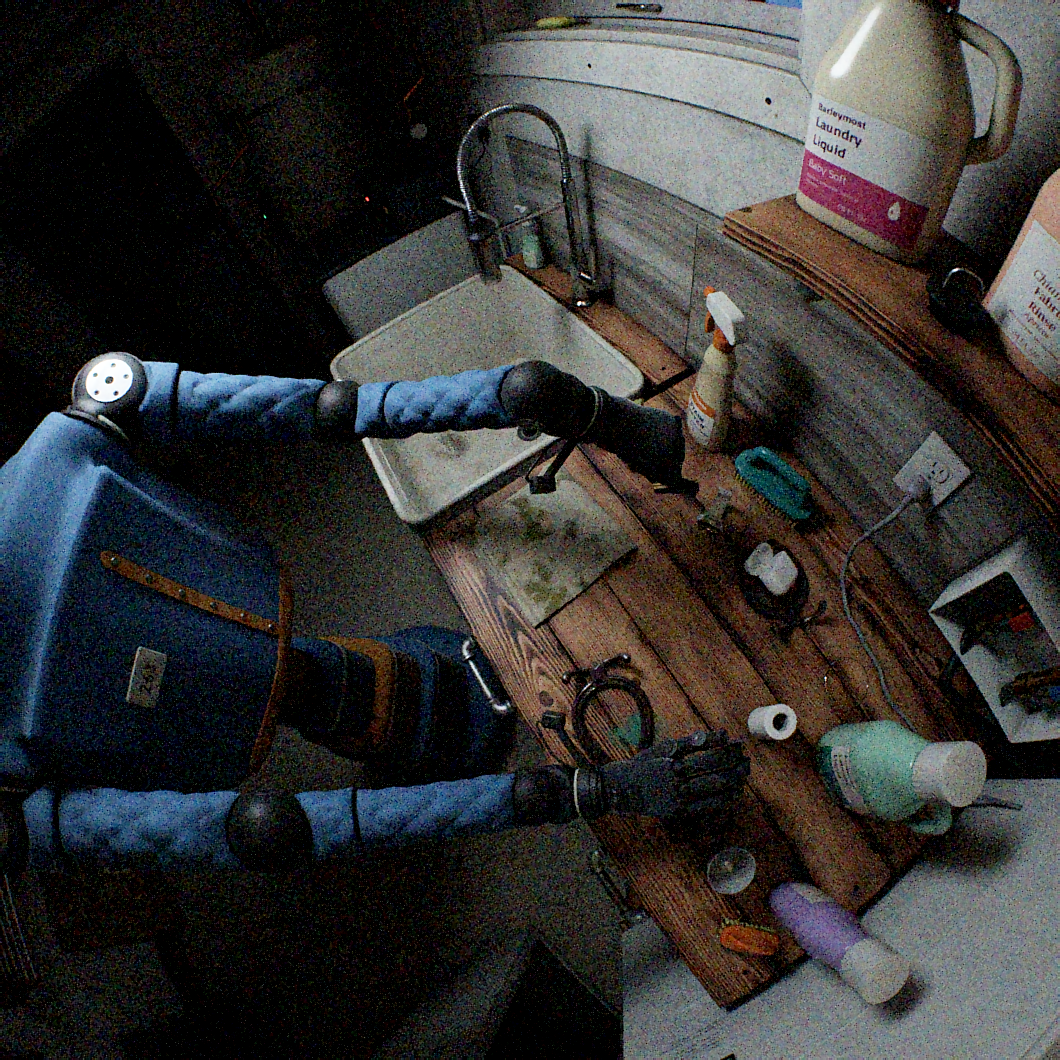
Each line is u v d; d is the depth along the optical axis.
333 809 0.386
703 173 0.477
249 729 0.512
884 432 0.477
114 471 0.372
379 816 0.402
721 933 0.412
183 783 0.414
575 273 0.856
